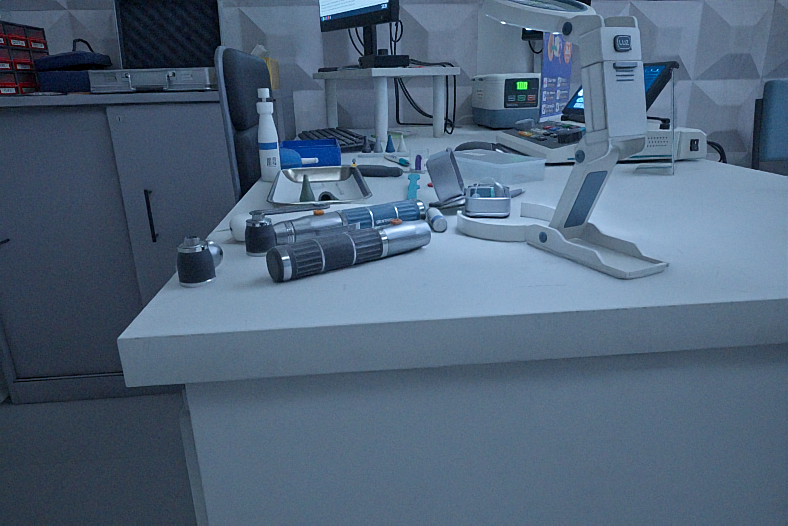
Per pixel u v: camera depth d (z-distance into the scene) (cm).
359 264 43.5
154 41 157.8
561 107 137.1
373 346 33.4
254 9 164.6
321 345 33.0
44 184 142.5
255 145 88.7
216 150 141.9
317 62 170.4
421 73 130.8
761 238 47.5
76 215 145.7
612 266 39.4
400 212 52.7
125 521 115.1
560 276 39.7
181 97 136.6
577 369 36.6
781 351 37.6
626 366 36.9
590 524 41.0
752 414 39.1
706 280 38.2
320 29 168.1
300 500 37.9
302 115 172.6
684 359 37.1
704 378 37.7
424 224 46.4
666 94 182.2
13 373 157.3
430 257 44.8
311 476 37.4
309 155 93.1
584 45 38.7
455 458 38.0
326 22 158.0
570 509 40.4
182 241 148.6
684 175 78.4
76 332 156.0
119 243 149.1
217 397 34.9
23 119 137.1
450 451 37.8
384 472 37.8
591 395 37.3
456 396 36.4
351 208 51.4
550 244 44.9
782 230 49.8
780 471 41.0
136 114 137.4
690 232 49.9
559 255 44.1
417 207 53.8
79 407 157.1
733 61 180.1
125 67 157.5
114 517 116.3
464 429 37.3
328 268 41.5
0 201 142.9
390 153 106.1
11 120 136.9
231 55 80.3
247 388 34.8
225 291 38.5
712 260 42.2
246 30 165.7
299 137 147.1
